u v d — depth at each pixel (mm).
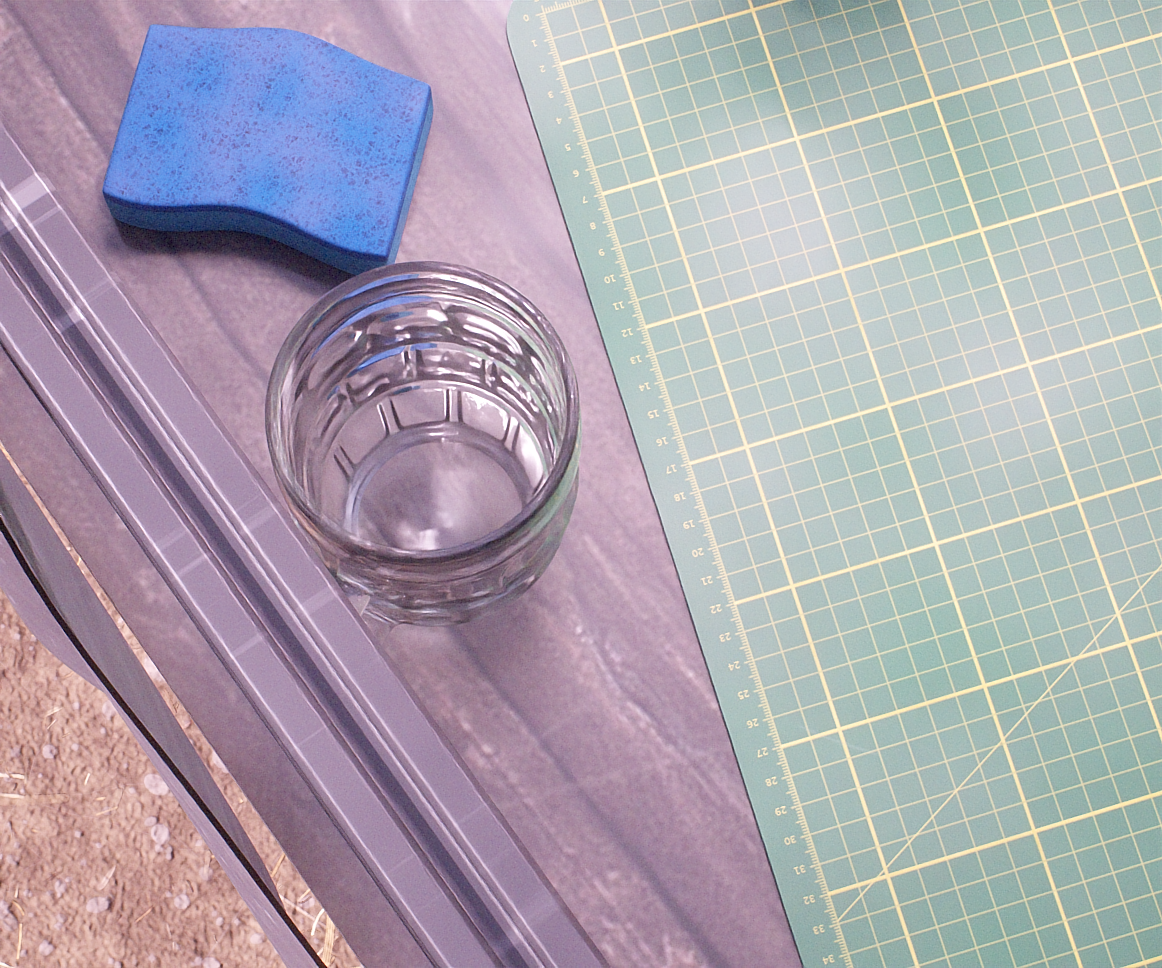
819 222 1075
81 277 477
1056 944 1008
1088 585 1040
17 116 1090
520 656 1037
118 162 1056
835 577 1041
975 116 1086
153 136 1059
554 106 1087
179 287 1073
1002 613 1038
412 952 1011
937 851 1016
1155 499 1048
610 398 1061
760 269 1071
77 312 480
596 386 1062
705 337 1064
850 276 1070
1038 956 1007
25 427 1059
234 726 1031
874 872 1014
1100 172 1080
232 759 1028
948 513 1047
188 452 470
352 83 1064
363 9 1100
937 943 1008
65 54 1096
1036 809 1020
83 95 1092
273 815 1023
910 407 1057
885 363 1061
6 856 1802
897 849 1016
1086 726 1027
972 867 1015
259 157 1056
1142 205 1077
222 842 491
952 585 1040
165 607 1042
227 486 468
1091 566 1042
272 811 1023
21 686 1829
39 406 1061
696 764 1027
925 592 1040
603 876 1017
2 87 1093
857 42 1093
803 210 1077
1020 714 1028
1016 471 1051
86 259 478
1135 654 1034
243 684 461
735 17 1096
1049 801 1020
